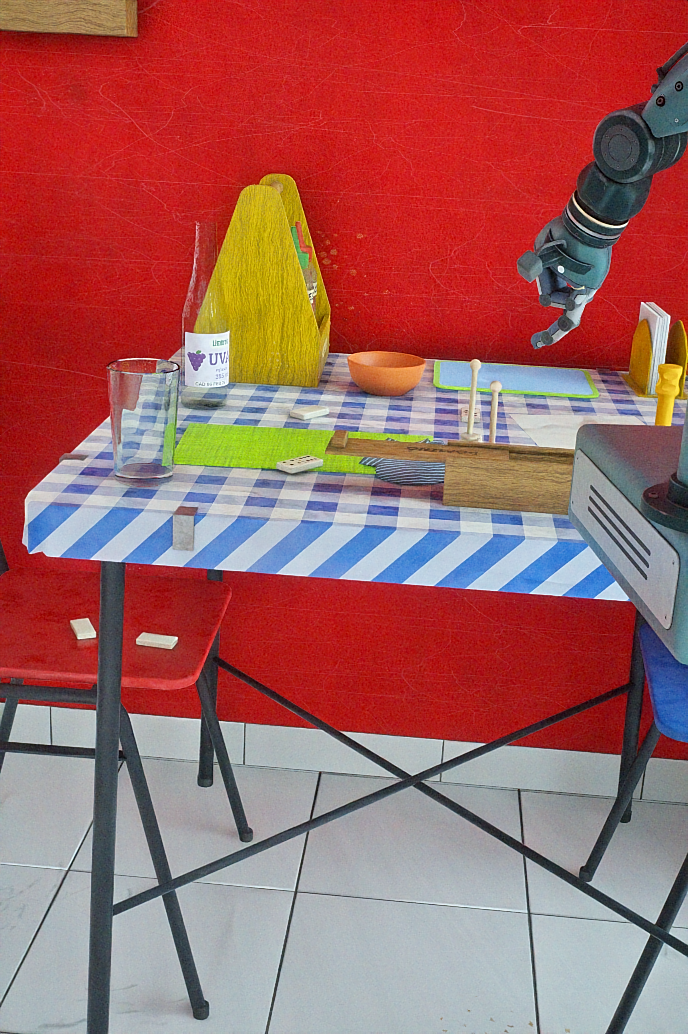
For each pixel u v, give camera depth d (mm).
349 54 1829
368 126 1858
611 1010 1665
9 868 1896
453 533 1184
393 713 2158
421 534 1183
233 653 2148
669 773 2146
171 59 1852
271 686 2162
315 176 1887
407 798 2136
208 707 1904
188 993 1605
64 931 1764
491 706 2138
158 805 2079
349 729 2175
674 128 1091
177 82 1862
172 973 1692
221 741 1928
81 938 1751
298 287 1679
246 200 1646
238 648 2144
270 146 1879
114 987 1661
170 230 1931
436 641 2109
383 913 1837
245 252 1667
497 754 2163
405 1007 1651
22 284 1978
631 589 813
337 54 1830
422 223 1896
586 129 1834
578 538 1187
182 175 1904
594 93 1817
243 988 1671
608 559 862
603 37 1793
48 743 2232
